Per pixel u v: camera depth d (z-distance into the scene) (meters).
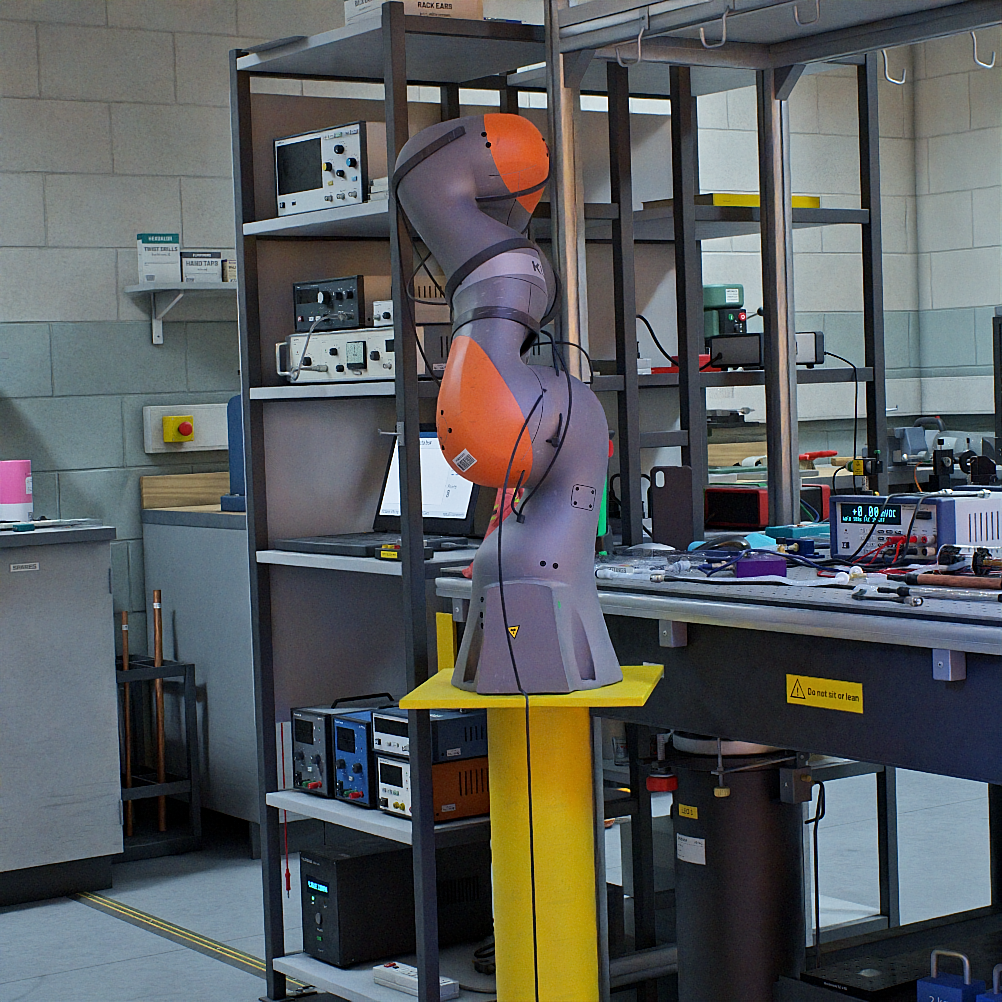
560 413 3.046
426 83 4.583
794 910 3.494
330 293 4.215
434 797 4.014
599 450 3.092
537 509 3.088
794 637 3.060
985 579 3.087
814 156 7.637
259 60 4.252
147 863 5.792
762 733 3.127
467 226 3.159
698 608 3.175
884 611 2.913
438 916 4.427
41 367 6.059
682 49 4.141
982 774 2.785
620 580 3.438
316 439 4.482
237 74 4.332
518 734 3.073
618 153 4.147
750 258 7.483
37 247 6.046
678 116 4.231
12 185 6.002
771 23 4.003
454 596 3.699
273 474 4.428
